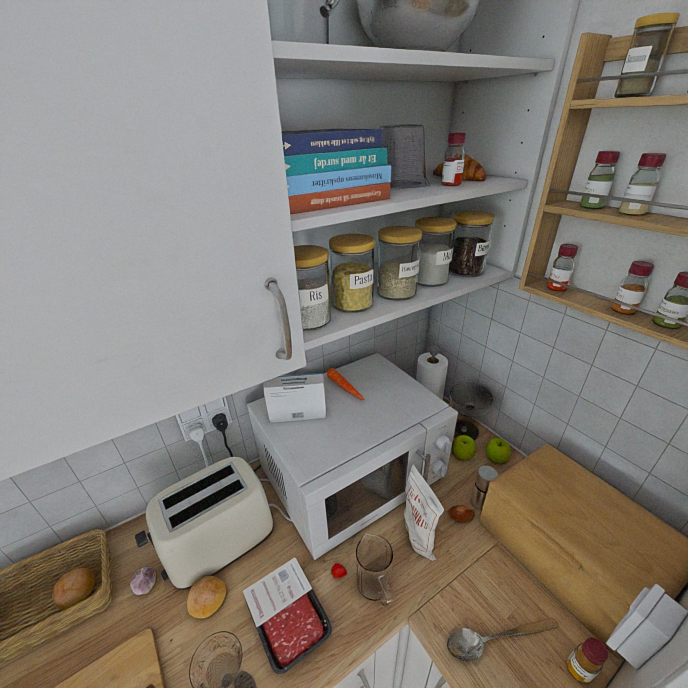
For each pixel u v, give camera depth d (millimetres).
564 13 714
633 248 759
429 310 1334
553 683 705
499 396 1185
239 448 1129
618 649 563
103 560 845
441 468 1010
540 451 970
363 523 950
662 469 839
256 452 1176
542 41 760
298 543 951
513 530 878
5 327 404
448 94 960
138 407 529
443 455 1031
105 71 357
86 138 371
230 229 489
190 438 998
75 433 497
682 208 615
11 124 339
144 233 436
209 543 828
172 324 503
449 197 761
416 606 822
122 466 938
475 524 981
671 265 715
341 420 948
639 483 893
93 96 361
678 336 684
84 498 920
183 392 558
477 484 980
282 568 856
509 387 1139
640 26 596
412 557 913
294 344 633
